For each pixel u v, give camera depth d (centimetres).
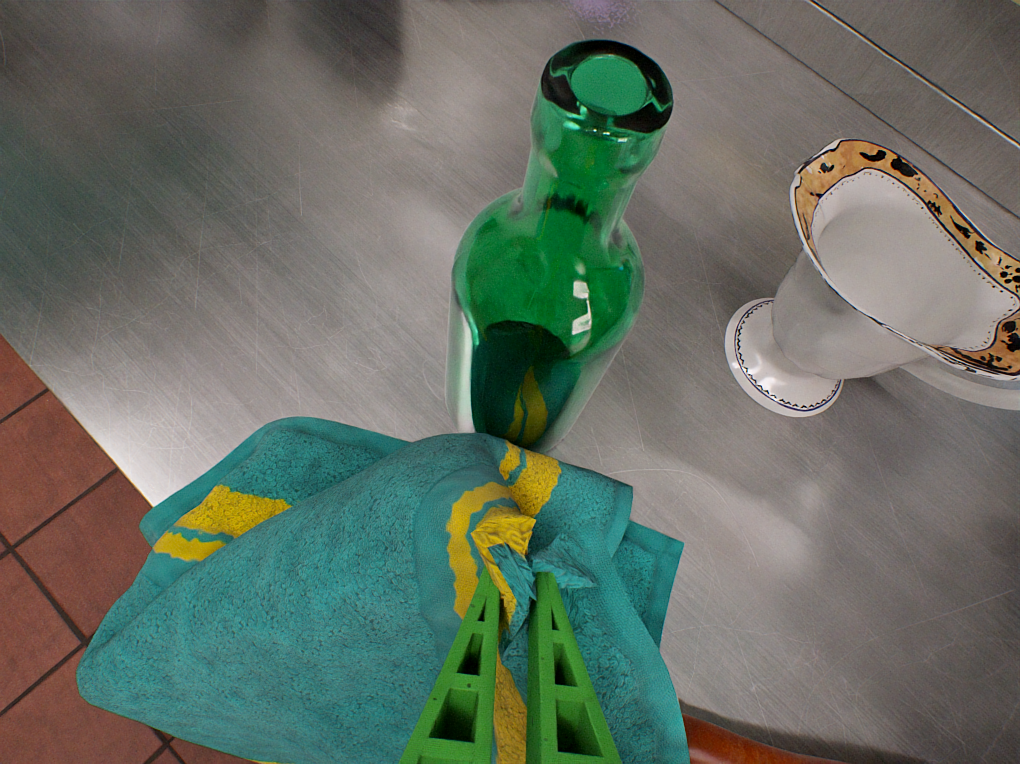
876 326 24.1
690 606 28.3
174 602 22.8
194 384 29.5
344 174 35.0
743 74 42.0
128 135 34.3
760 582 29.1
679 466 30.8
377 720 22.5
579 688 12.6
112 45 36.5
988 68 36.0
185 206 33.1
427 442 22.9
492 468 20.3
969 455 33.0
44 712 98.8
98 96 35.1
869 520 30.9
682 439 31.4
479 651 13.8
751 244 36.6
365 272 32.8
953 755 27.3
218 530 25.6
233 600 21.4
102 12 37.4
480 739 11.3
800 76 42.6
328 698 22.3
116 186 33.0
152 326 30.3
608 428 31.1
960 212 26.5
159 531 26.7
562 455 30.3
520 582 14.5
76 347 29.5
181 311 30.8
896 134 41.5
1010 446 33.5
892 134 41.5
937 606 29.7
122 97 35.2
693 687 27.1
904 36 37.8
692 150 38.8
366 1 40.4
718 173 38.4
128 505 111.9
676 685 27.0
